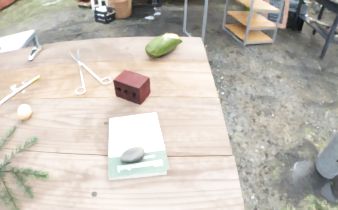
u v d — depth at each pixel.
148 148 0.432
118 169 0.398
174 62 0.668
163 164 0.406
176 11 3.112
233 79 1.886
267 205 1.084
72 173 0.399
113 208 0.354
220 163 0.419
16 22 3.366
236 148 1.369
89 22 2.879
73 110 0.522
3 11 4.256
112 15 2.785
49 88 0.586
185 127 0.484
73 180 0.389
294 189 1.137
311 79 1.950
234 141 1.409
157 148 0.432
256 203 1.099
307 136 1.424
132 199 0.367
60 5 3.756
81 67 0.657
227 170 0.407
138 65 0.657
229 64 2.059
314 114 1.587
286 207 1.062
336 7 1.864
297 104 1.670
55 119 0.500
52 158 0.421
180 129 0.480
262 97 1.722
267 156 1.318
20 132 0.468
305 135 1.431
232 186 0.383
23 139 0.454
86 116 0.507
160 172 0.396
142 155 0.405
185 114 0.512
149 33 2.528
